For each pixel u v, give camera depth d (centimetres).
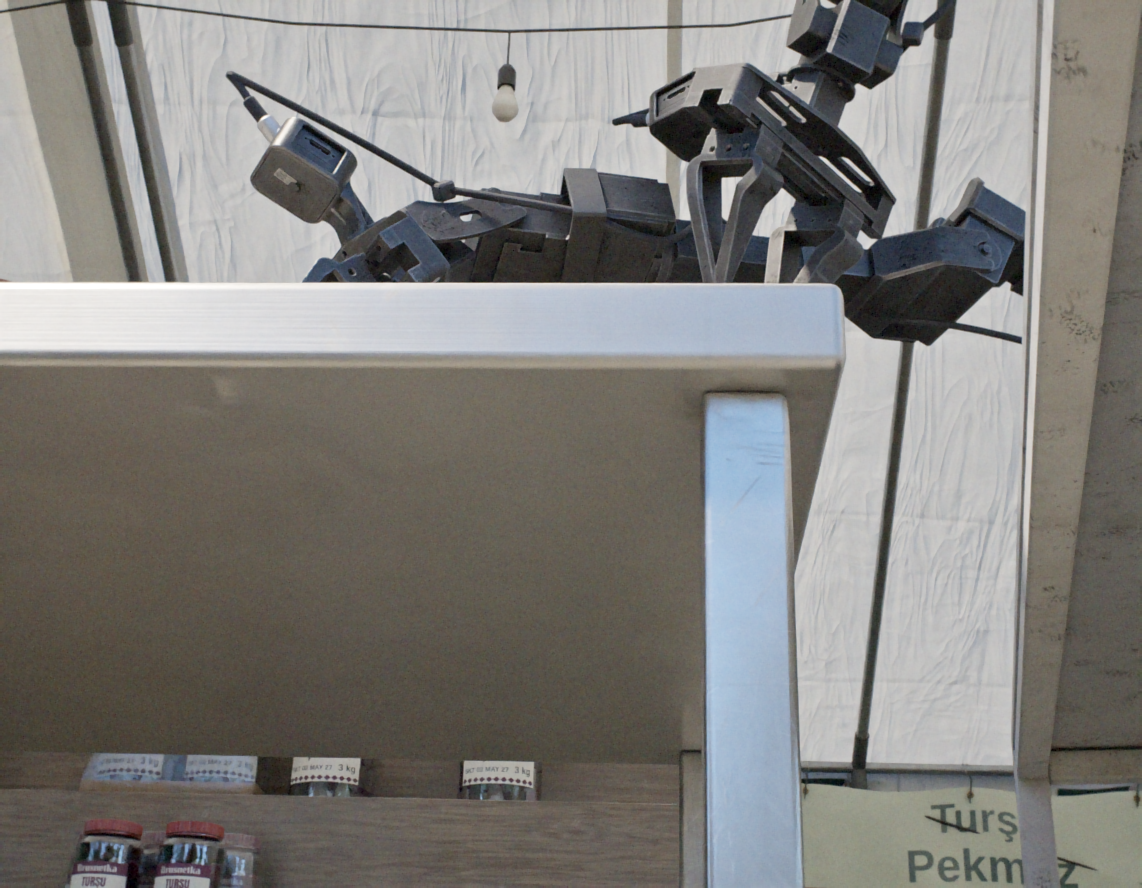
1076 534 74.7
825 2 362.2
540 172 384.9
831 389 64.1
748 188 80.2
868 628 468.9
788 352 62.4
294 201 87.7
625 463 71.5
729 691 58.7
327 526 79.9
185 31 375.3
